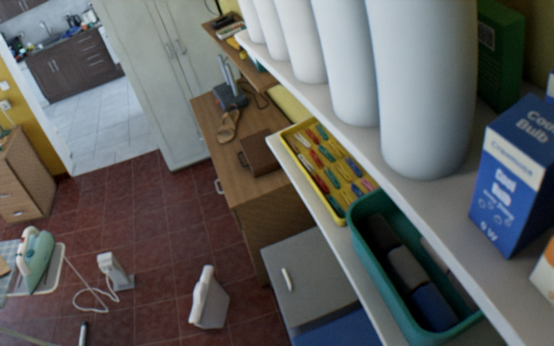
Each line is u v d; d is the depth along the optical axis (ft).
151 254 6.124
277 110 4.983
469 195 0.560
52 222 8.510
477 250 0.418
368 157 0.977
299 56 1.590
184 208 6.959
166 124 7.768
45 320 5.415
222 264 5.097
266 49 2.196
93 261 6.592
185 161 7.981
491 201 0.421
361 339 1.728
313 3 1.186
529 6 0.586
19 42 18.122
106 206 8.261
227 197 3.914
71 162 10.832
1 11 16.883
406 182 0.776
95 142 11.757
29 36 18.207
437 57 0.621
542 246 0.270
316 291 2.506
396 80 0.760
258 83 3.508
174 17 7.099
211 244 5.661
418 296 0.852
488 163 0.443
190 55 7.268
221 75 7.296
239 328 3.752
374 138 1.031
